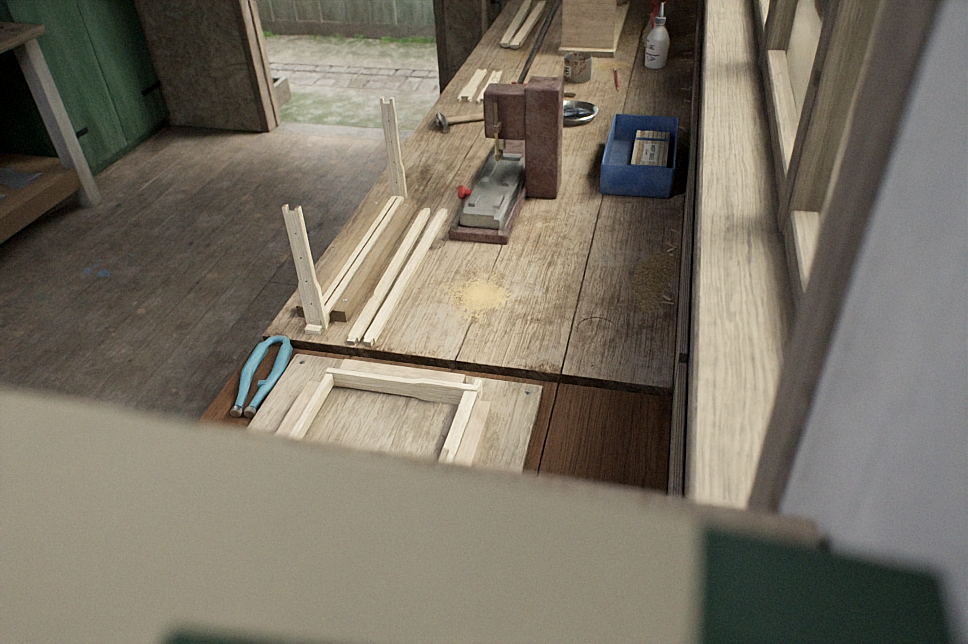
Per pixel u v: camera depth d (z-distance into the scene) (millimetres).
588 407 1102
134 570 141
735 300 796
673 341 1214
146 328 2800
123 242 3301
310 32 5544
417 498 151
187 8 3860
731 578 134
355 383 1116
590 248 1456
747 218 927
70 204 3600
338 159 3881
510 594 133
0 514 153
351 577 137
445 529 145
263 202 3544
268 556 142
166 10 3895
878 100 250
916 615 128
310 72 4969
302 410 1065
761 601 131
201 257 3179
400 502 150
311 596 135
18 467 163
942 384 181
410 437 1045
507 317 1282
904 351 209
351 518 148
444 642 127
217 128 4292
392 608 132
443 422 1065
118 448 166
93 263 3174
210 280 3037
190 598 136
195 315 2852
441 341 1238
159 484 157
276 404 1109
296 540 144
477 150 1810
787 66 1215
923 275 201
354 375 1106
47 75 3235
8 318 2886
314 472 158
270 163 3875
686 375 1047
